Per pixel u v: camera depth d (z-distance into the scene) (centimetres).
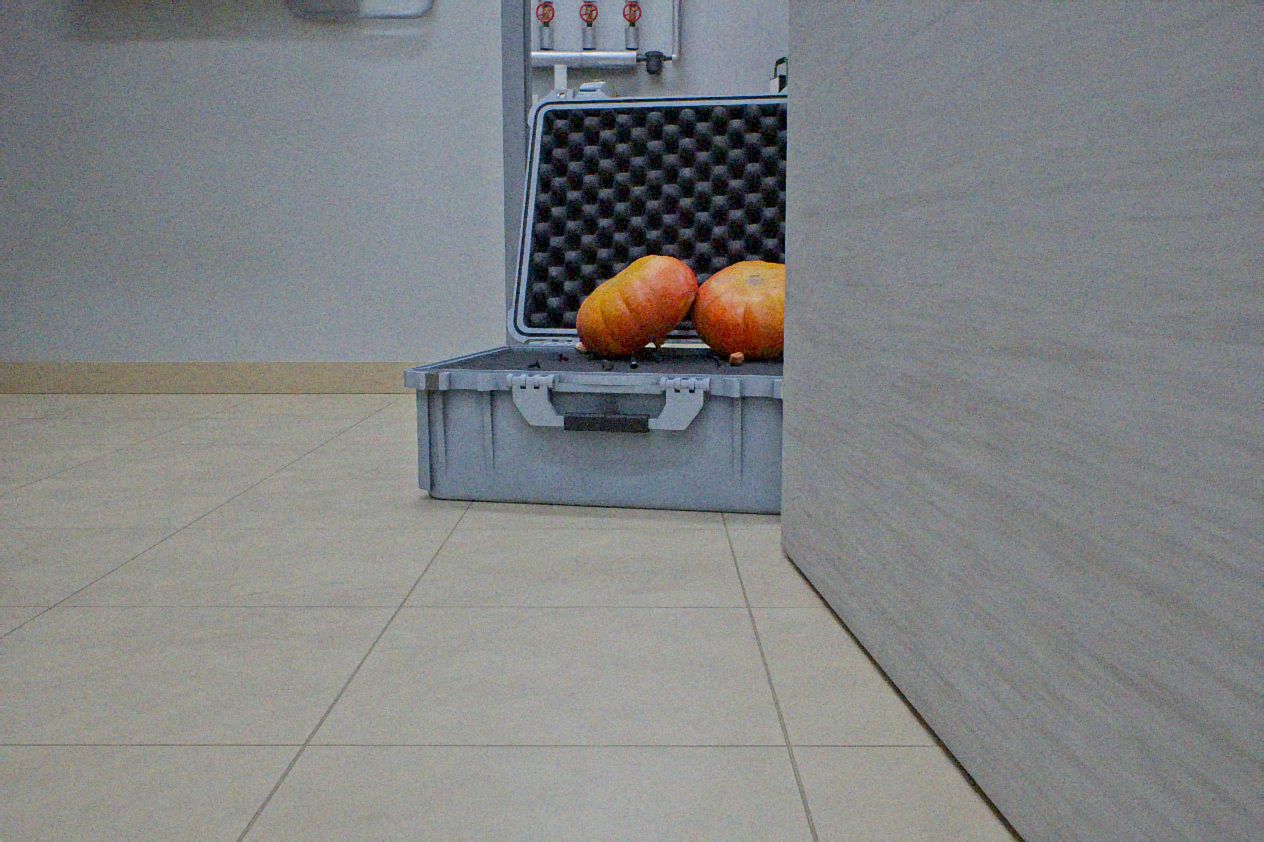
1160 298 48.0
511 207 259.2
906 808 67.8
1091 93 53.7
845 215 96.7
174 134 257.6
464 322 262.6
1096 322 53.5
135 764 73.8
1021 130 61.5
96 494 155.5
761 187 186.3
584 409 145.3
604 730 78.9
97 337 263.5
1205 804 45.2
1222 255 43.6
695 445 143.1
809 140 109.1
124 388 264.2
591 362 167.7
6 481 164.3
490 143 257.4
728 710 82.3
